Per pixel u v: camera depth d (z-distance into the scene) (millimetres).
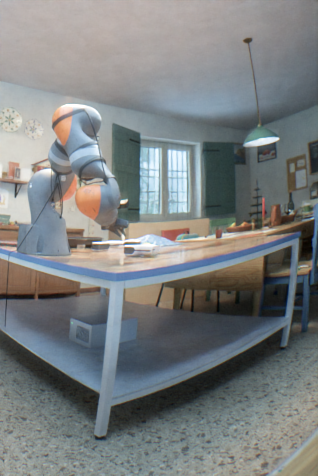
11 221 3809
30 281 3172
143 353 1203
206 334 1332
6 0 2934
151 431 675
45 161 4295
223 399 805
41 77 4274
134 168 4651
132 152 4735
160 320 1753
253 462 281
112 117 4984
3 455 541
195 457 428
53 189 1739
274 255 4137
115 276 985
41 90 4647
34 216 1698
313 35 3088
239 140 6096
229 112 5267
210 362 958
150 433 661
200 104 4930
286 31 3065
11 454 553
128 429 717
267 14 2846
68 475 430
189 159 5550
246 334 1178
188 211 5172
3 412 874
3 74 4262
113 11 2988
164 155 5372
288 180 5107
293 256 1417
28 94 4546
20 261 1592
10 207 3874
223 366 1168
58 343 1412
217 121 5700
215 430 571
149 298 3054
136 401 963
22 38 3474
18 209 3904
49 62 3904
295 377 757
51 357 1203
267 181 5517
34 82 4423
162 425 707
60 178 1738
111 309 949
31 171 4165
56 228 1650
